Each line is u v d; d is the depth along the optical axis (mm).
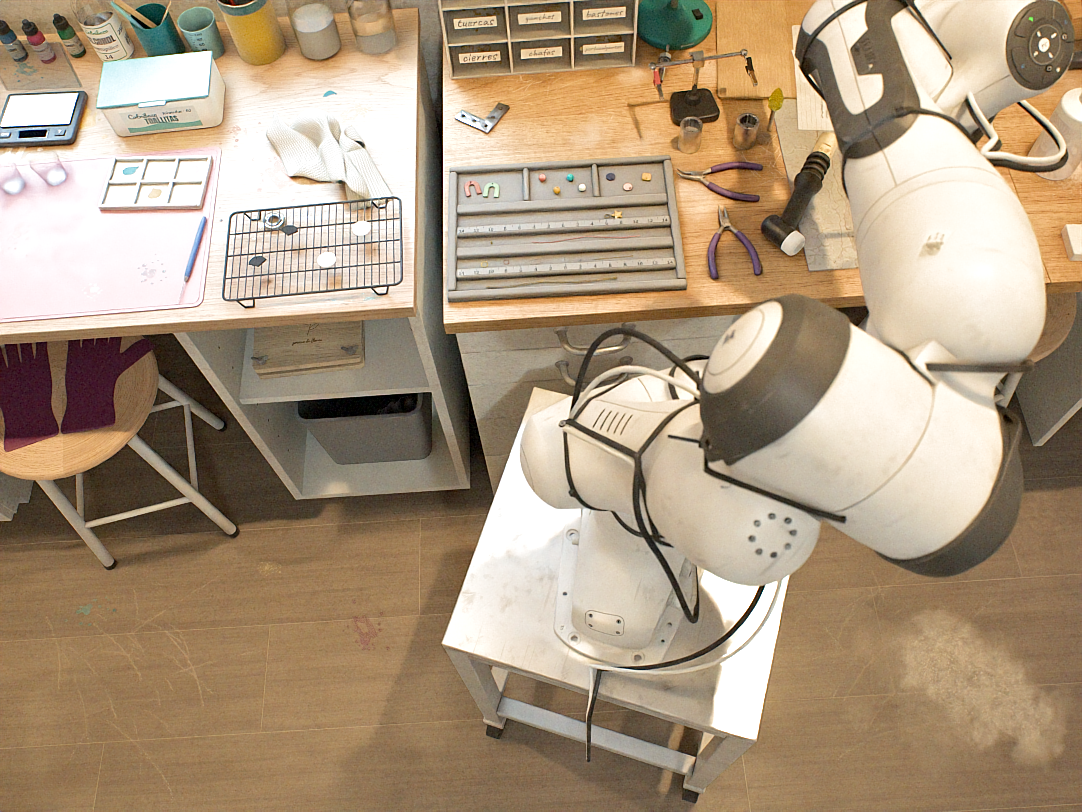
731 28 1449
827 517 560
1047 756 1646
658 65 1300
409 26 1490
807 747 1671
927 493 538
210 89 1362
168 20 1425
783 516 598
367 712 1733
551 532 1204
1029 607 1770
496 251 1257
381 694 1747
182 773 1696
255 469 1977
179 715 1745
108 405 1542
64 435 1520
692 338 1341
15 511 1907
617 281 1236
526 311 1225
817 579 1813
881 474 532
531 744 1693
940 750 1659
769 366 521
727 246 1260
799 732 1683
